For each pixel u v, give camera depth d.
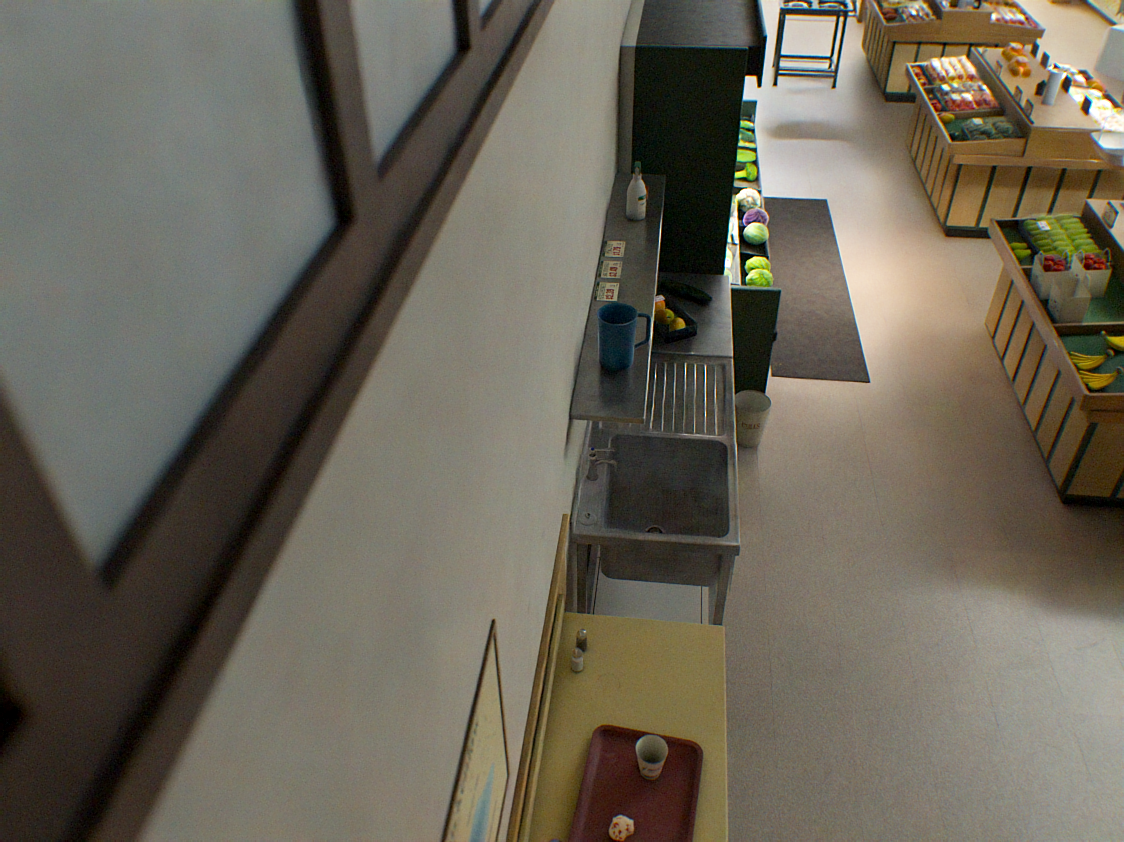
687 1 4.893
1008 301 5.465
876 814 3.425
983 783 3.515
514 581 2.058
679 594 4.021
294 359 0.696
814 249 6.890
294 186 0.717
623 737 2.662
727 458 3.671
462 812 1.586
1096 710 3.758
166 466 0.555
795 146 8.469
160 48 0.519
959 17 8.628
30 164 0.420
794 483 4.868
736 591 4.290
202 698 0.555
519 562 2.118
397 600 1.102
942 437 5.150
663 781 2.556
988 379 5.577
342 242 0.781
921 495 4.782
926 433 5.180
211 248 0.594
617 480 3.943
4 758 0.402
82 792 0.462
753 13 4.695
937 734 3.685
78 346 0.464
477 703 1.641
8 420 0.392
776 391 5.509
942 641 4.046
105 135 0.474
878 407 5.373
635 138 4.560
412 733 1.218
